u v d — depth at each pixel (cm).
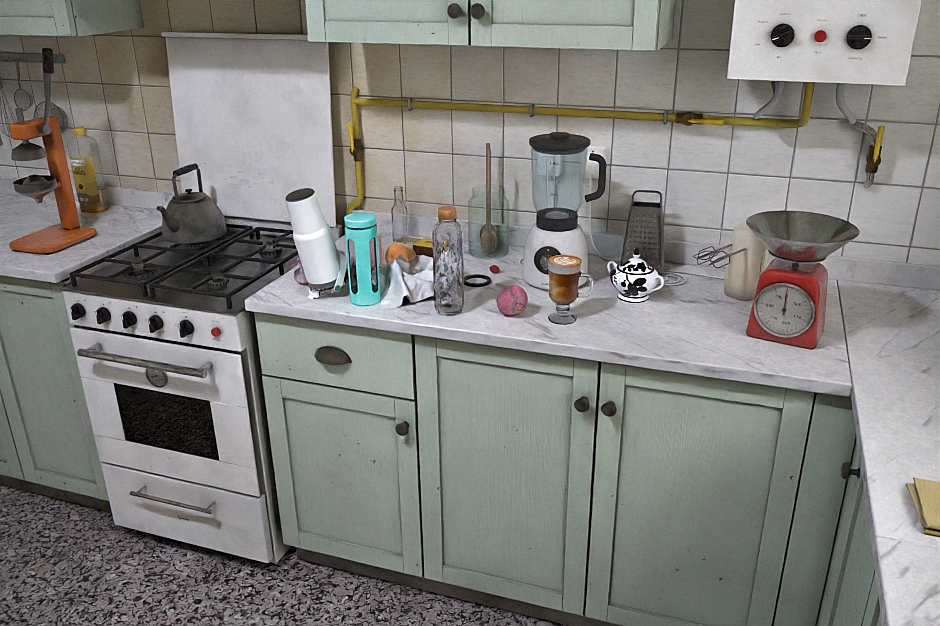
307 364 208.9
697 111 209.5
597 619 209.6
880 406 153.3
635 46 179.8
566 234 202.1
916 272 204.7
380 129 240.7
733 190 213.9
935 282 204.1
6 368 249.0
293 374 211.8
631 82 212.0
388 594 233.2
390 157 243.1
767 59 177.7
